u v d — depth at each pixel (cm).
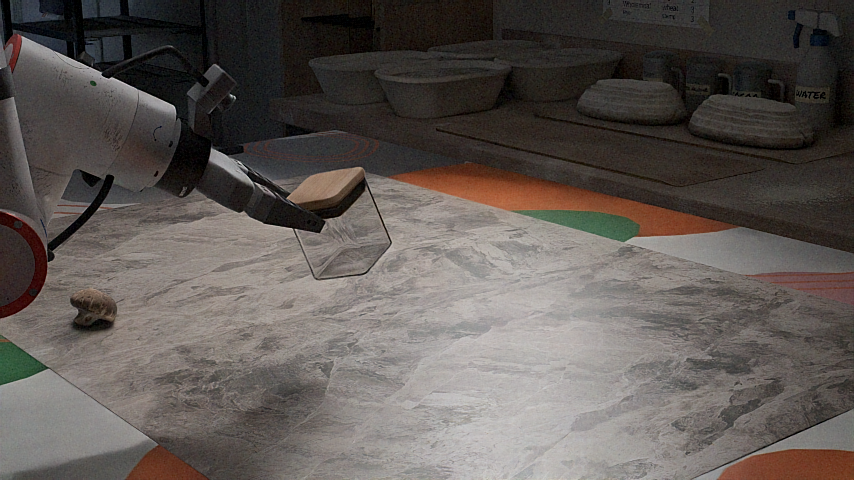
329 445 97.0
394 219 162.9
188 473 92.8
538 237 153.8
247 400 105.8
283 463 94.1
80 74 100.3
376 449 96.2
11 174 90.1
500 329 122.0
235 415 102.8
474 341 118.8
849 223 166.9
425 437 98.2
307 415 102.6
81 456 95.8
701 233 155.0
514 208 168.1
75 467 94.0
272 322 124.7
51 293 134.6
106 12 490.5
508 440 97.5
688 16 263.1
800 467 92.6
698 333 120.2
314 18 326.3
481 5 308.2
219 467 93.5
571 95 265.7
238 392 107.5
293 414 102.8
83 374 111.9
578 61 260.8
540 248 149.1
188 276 139.9
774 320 123.6
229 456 95.3
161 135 102.7
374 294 132.9
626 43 275.8
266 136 409.4
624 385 108.0
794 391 106.2
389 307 128.8
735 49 255.2
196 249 150.4
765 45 249.3
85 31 414.2
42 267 90.6
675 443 96.6
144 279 139.0
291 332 121.9
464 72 250.4
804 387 107.1
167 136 103.0
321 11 333.9
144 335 121.5
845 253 145.9
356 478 91.5
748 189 186.2
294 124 264.2
